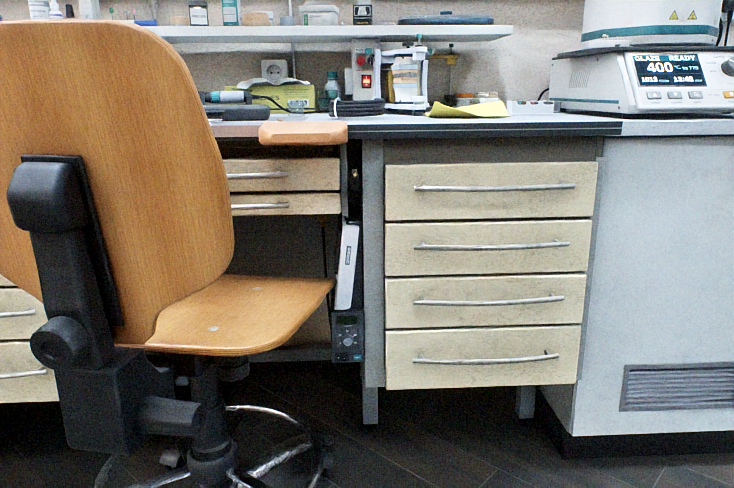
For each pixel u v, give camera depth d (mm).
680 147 1083
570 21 1527
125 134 587
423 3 1496
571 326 1098
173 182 612
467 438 1419
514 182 1011
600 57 1188
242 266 1612
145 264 655
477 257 1047
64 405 689
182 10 1472
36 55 554
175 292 670
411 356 1097
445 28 1304
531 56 1547
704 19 1141
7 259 699
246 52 1509
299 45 1510
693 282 1164
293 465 1324
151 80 561
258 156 1240
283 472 1300
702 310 1183
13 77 570
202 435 985
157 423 702
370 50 1327
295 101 1399
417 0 1493
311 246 1606
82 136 591
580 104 1294
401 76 1270
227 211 634
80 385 676
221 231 641
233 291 1010
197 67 1513
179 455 1284
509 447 1382
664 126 1046
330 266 1625
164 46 547
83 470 1313
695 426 1263
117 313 675
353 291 1088
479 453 1361
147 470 1311
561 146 1020
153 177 609
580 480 1264
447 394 1625
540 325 1102
